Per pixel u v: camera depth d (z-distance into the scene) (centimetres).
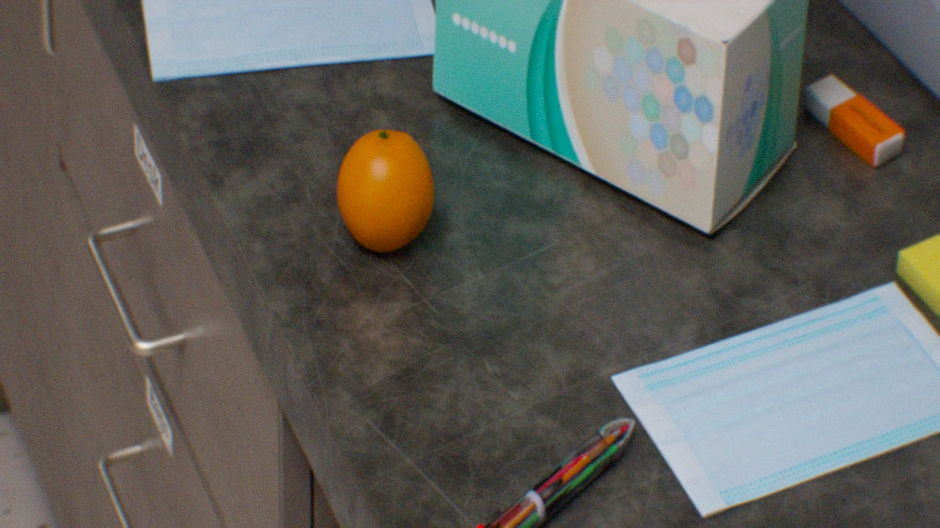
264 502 144.0
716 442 129.1
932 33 150.9
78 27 167.3
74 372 184.9
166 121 149.1
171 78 150.5
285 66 151.6
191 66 151.1
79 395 184.6
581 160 144.5
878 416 131.2
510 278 138.4
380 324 135.2
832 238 141.9
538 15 142.9
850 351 134.5
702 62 137.2
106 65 161.9
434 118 148.7
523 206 143.0
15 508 244.1
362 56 152.5
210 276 147.0
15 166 217.5
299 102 149.4
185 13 155.0
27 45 205.7
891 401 132.1
